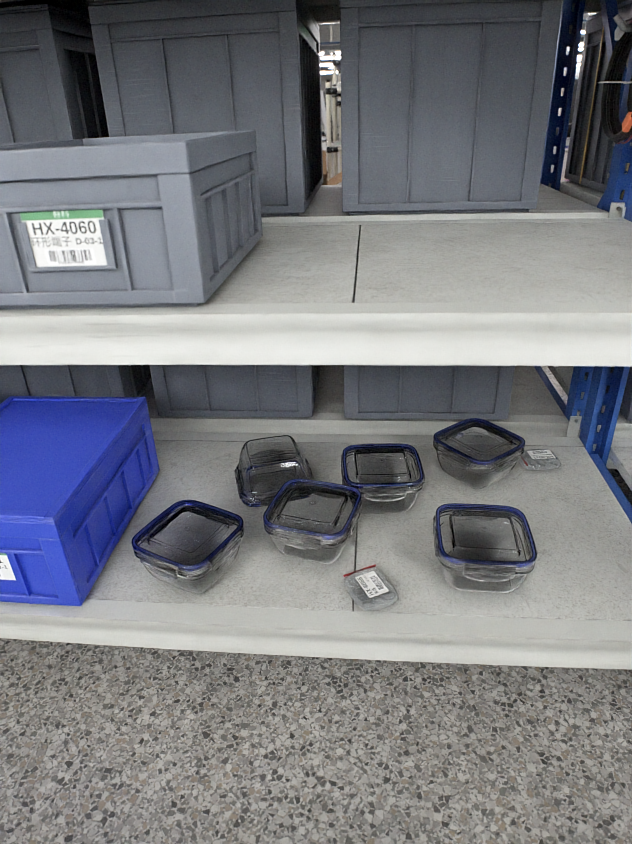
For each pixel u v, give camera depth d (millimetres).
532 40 1039
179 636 907
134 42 1096
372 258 856
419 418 1438
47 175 598
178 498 1178
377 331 638
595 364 628
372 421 1443
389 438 1361
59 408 1154
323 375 1699
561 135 1620
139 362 677
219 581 964
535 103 1081
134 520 1118
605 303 629
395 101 1107
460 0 1013
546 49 1037
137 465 1152
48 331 672
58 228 628
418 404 1415
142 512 1140
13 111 1174
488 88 1082
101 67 1115
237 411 1462
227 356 663
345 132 1134
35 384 1485
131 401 1167
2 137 1201
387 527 1073
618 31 901
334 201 1420
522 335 625
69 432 1063
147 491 1187
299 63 1101
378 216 1208
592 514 1083
